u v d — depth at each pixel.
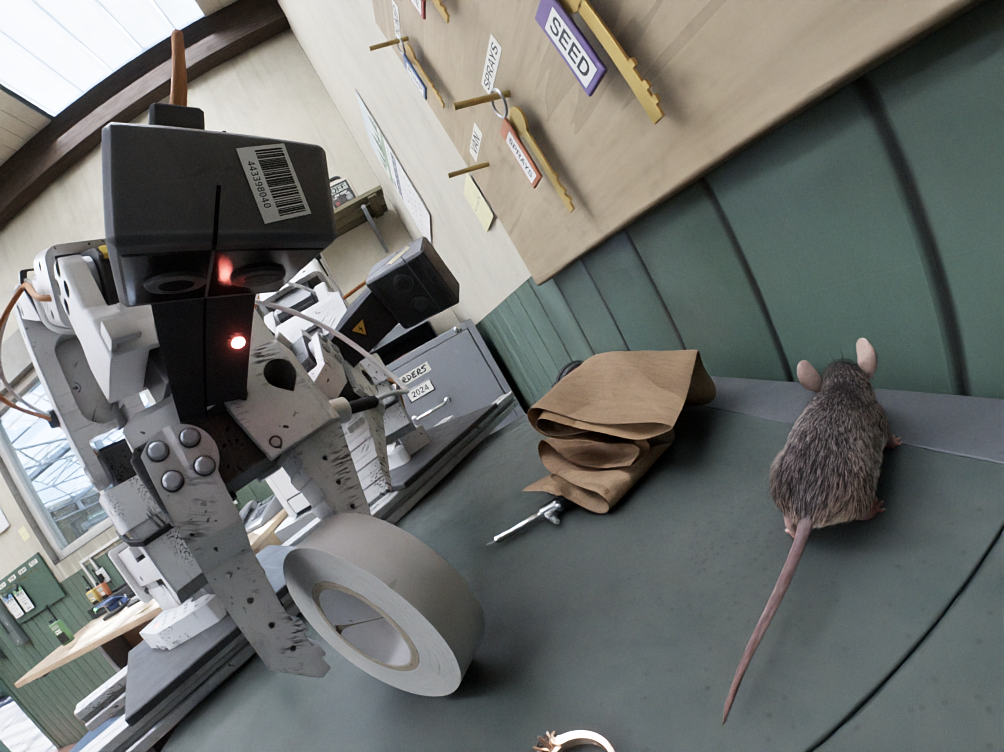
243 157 0.059
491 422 0.441
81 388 0.194
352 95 1.008
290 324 0.235
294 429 0.124
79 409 0.181
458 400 1.141
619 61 0.143
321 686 0.145
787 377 0.201
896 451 0.100
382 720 0.113
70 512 8.190
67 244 0.105
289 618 0.102
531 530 0.195
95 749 0.116
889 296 0.120
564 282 0.439
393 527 0.114
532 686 0.103
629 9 0.131
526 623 0.132
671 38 0.125
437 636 0.097
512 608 0.144
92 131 1.299
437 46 0.310
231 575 0.100
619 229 0.250
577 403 0.197
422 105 0.516
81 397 0.193
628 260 0.295
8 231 1.334
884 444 0.095
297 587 0.121
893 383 0.134
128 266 0.052
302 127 1.571
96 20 1.011
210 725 0.142
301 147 0.067
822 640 0.069
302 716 0.129
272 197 0.063
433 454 0.355
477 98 0.256
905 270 0.109
